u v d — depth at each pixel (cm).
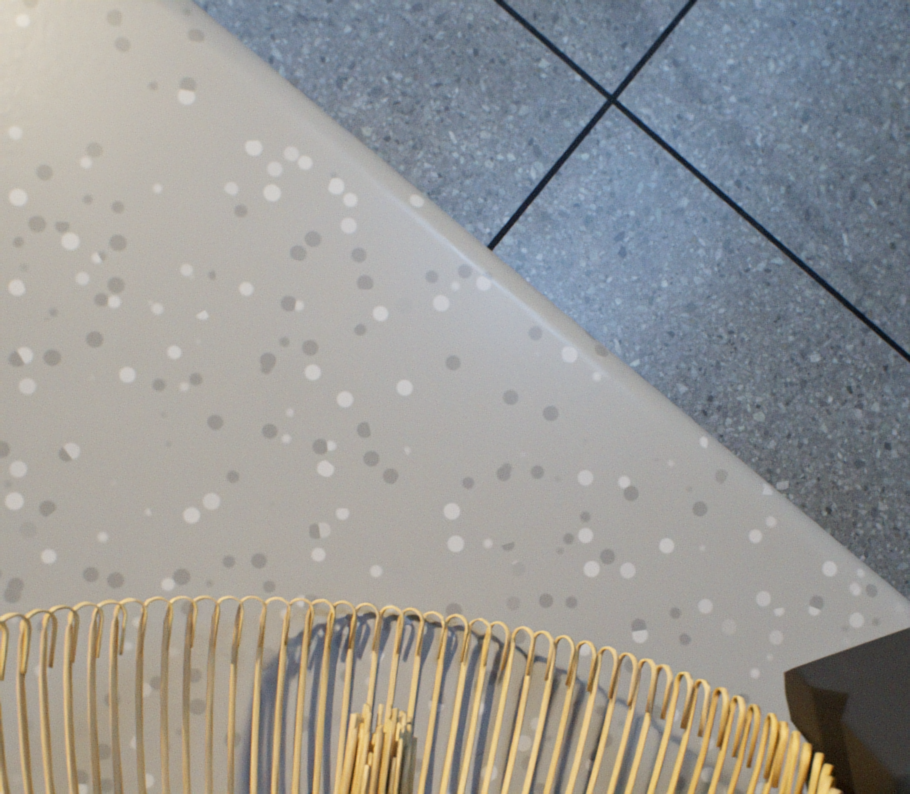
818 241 104.6
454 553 9.1
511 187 100.2
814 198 104.6
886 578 105.3
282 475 8.9
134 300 8.8
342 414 9.0
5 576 8.6
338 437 9.0
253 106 8.9
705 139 103.0
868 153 105.5
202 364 8.8
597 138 101.4
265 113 8.9
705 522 9.5
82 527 8.7
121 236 8.7
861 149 105.3
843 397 104.8
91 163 8.7
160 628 8.8
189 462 8.8
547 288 100.6
